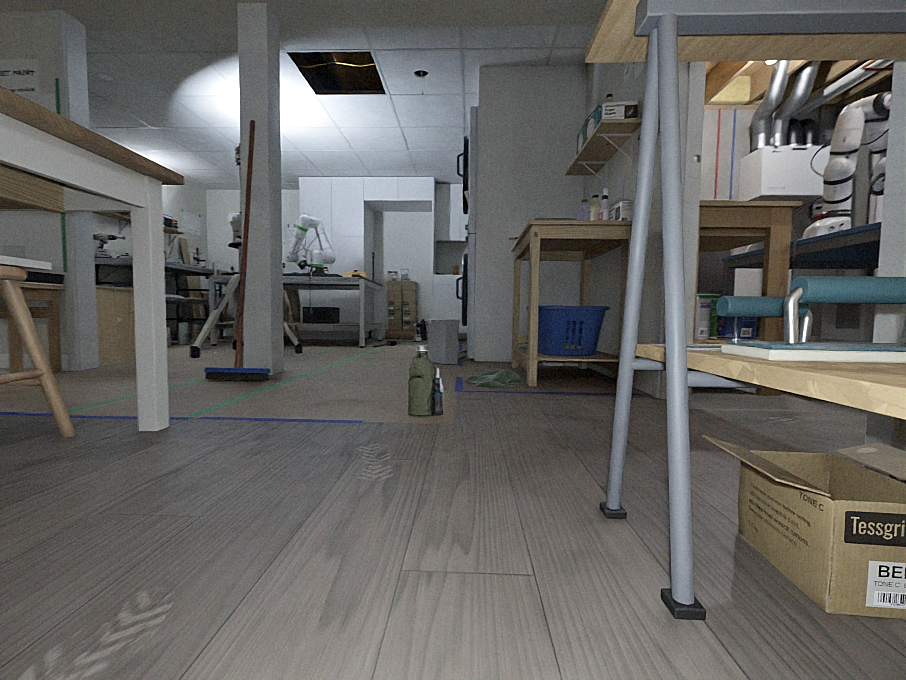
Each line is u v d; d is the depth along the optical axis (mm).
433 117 3998
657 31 591
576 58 3058
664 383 1864
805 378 374
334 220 5764
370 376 2430
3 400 1664
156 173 1199
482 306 3274
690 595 508
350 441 1188
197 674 418
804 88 3569
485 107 3181
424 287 6404
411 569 594
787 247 1943
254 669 424
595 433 1302
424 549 646
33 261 1077
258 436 1225
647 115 623
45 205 1198
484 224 3235
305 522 724
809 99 3852
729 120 4098
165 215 5584
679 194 551
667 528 719
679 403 528
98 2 2328
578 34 2798
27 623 483
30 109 847
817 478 688
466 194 3305
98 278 4498
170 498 811
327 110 3887
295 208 6404
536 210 3214
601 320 2285
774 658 446
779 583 573
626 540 679
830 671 431
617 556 633
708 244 2240
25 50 2419
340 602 525
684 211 1805
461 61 3107
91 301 2592
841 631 486
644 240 659
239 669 424
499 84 3167
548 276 3241
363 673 421
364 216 5787
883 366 426
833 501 509
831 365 429
